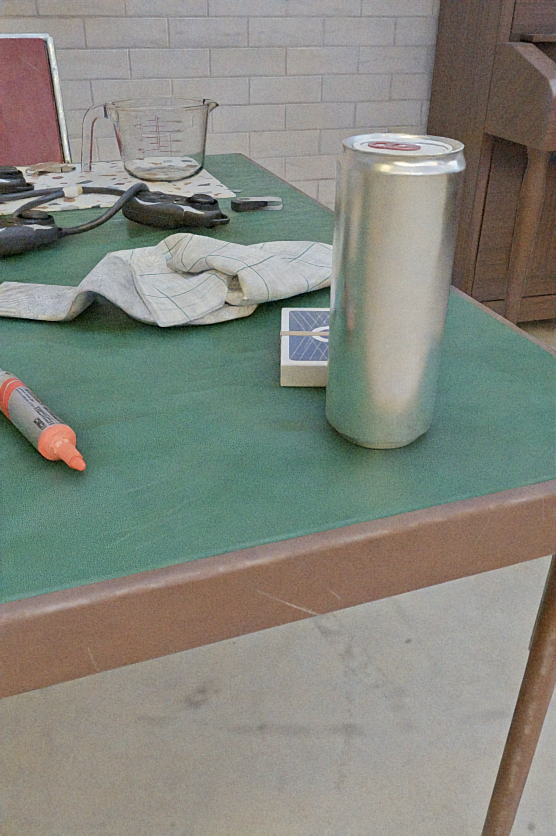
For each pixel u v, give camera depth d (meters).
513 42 1.755
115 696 1.091
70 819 0.928
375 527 0.318
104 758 1.002
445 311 0.343
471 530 0.335
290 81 2.028
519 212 1.777
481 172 1.928
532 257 2.099
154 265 0.593
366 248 0.316
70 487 0.340
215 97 1.996
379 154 0.297
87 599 0.280
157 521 0.319
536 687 0.497
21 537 0.309
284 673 1.130
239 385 0.430
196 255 0.555
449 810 0.941
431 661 1.152
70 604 0.278
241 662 1.148
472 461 0.361
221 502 0.331
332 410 0.371
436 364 0.354
